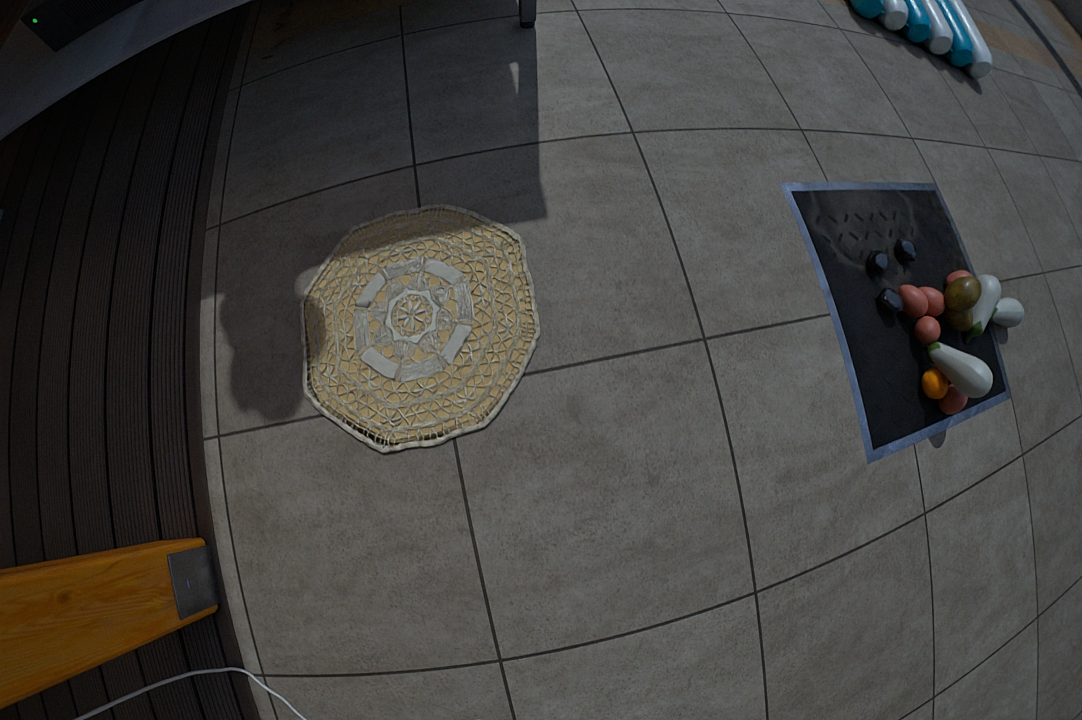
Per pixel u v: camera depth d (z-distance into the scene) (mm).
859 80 823
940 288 708
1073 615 548
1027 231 750
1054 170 809
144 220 749
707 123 771
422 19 837
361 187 742
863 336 685
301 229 728
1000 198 767
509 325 687
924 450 645
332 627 602
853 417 659
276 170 756
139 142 798
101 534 620
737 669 583
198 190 755
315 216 733
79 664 302
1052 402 657
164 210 759
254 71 822
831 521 626
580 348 683
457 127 766
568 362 679
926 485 632
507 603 612
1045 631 548
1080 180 810
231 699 570
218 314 700
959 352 582
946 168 776
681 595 611
